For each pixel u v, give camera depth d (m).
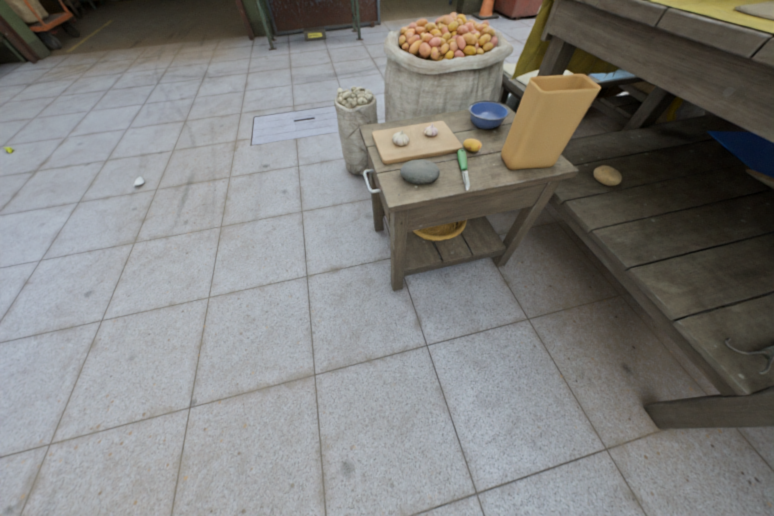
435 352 0.904
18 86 2.393
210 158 1.631
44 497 0.708
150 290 1.081
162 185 1.486
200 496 0.700
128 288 1.090
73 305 1.050
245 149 1.680
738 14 0.479
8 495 0.712
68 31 3.211
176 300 1.050
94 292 1.083
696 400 0.654
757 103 0.452
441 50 0.869
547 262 1.109
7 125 1.958
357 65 2.469
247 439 0.772
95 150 1.721
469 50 0.864
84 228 1.302
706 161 1.013
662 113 1.389
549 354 0.890
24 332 0.988
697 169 0.986
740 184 0.931
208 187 1.464
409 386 0.843
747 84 0.458
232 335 0.959
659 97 1.071
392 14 3.498
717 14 0.481
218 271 1.128
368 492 0.696
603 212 0.869
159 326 0.987
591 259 1.112
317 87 2.204
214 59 2.669
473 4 3.318
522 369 0.864
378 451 0.747
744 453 0.722
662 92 1.058
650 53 0.579
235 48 2.854
